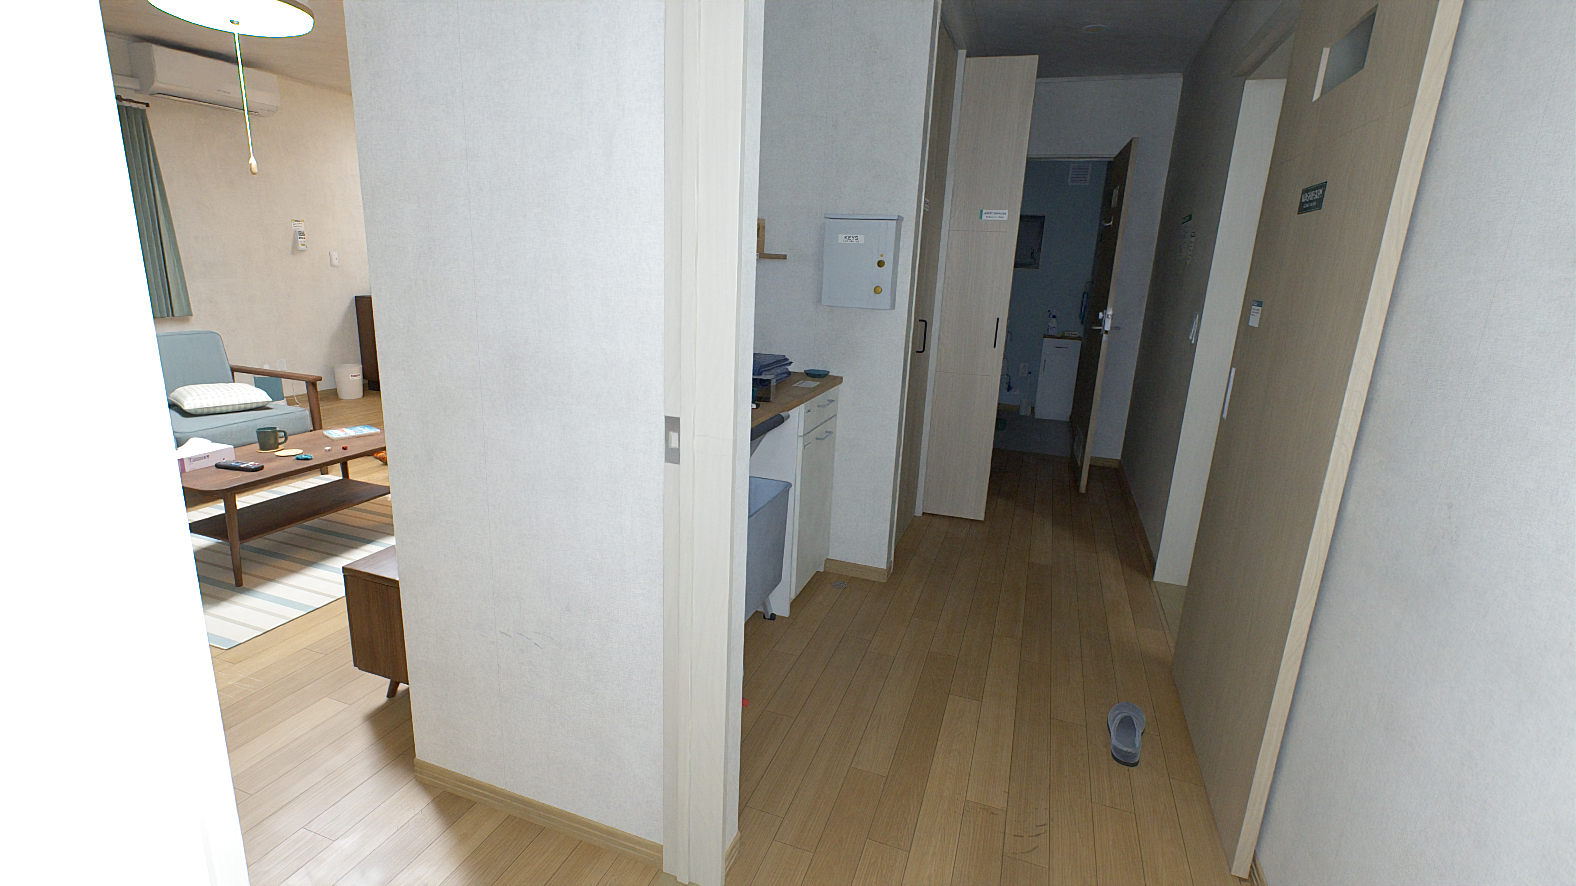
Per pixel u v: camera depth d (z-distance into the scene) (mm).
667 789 1511
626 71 1209
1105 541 3604
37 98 376
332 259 6029
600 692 1532
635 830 1584
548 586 1519
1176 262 3723
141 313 422
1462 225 1119
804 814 1747
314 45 4586
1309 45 1835
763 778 1862
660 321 1289
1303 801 1410
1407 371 1228
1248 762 1596
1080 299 6395
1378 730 1169
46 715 412
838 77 2665
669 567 1386
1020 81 3286
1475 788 919
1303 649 1464
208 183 5097
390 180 1433
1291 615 1463
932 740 2040
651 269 1273
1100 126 4574
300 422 3898
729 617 1372
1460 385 1068
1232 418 2093
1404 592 1146
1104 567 3286
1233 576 1884
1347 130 1505
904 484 3394
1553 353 882
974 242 3498
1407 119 1241
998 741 2047
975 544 3492
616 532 1425
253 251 5440
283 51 4768
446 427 1523
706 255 1220
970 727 2104
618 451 1382
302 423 3909
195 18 2668
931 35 2534
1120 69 4341
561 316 1361
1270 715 1513
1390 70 1335
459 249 1410
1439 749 1004
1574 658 787
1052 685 2335
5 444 381
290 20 2672
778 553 1824
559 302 1355
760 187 2859
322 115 5809
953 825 1733
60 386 399
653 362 1312
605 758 1568
